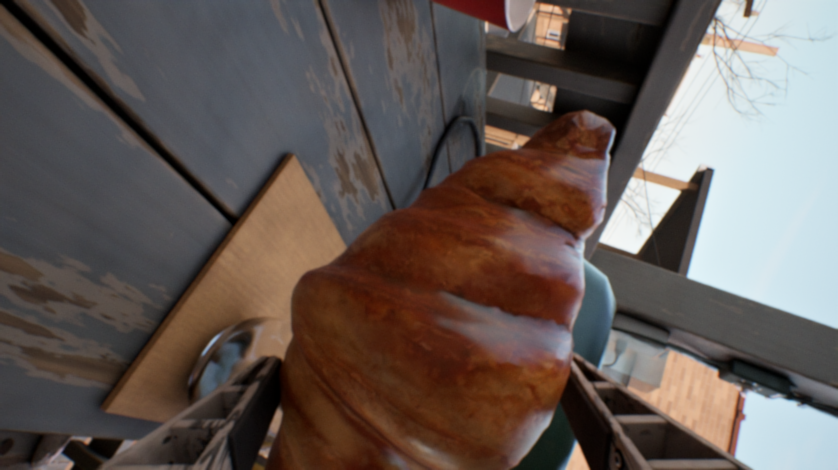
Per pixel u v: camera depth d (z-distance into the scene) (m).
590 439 0.090
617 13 0.503
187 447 0.086
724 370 1.037
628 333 1.068
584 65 0.596
